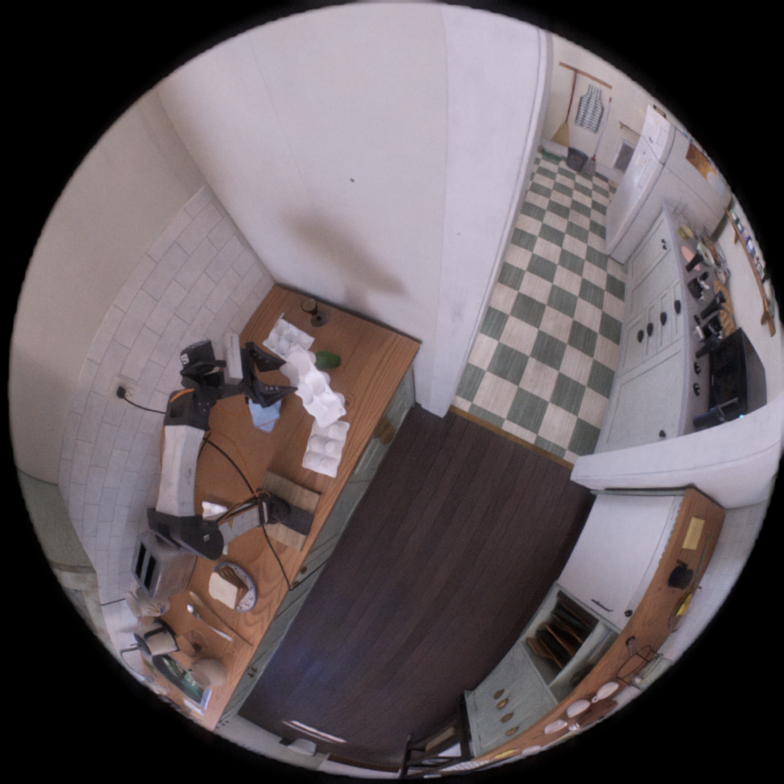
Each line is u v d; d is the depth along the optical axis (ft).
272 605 2.275
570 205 7.160
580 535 4.690
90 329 1.321
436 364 3.227
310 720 3.571
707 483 1.889
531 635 3.889
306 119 0.970
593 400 5.472
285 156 1.281
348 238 1.901
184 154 1.319
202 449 2.802
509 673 3.277
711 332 2.330
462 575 4.786
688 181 2.419
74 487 1.323
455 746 2.018
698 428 2.309
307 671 4.235
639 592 2.114
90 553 1.425
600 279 6.293
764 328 1.408
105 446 1.742
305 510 2.499
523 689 2.558
